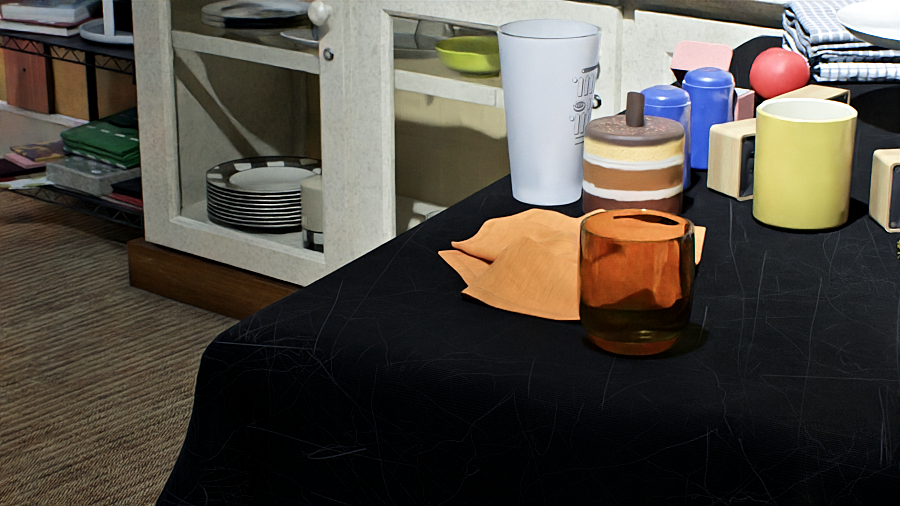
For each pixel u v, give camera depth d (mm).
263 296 3346
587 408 1127
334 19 3066
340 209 3169
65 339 3313
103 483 2723
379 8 2993
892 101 1917
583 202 1519
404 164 3659
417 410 1182
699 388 1138
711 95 1620
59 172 3836
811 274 1365
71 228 3977
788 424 1084
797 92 1690
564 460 1139
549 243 1352
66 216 4066
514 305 1291
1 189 4265
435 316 1272
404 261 1387
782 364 1185
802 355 1202
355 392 1201
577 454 1134
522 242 1324
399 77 3058
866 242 1441
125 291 3571
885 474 1044
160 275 3529
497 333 1238
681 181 1503
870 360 1193
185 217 3466
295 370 1221
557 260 1319
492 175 3513
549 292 1296
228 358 1244
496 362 1181
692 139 1637
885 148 1727
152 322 3400
